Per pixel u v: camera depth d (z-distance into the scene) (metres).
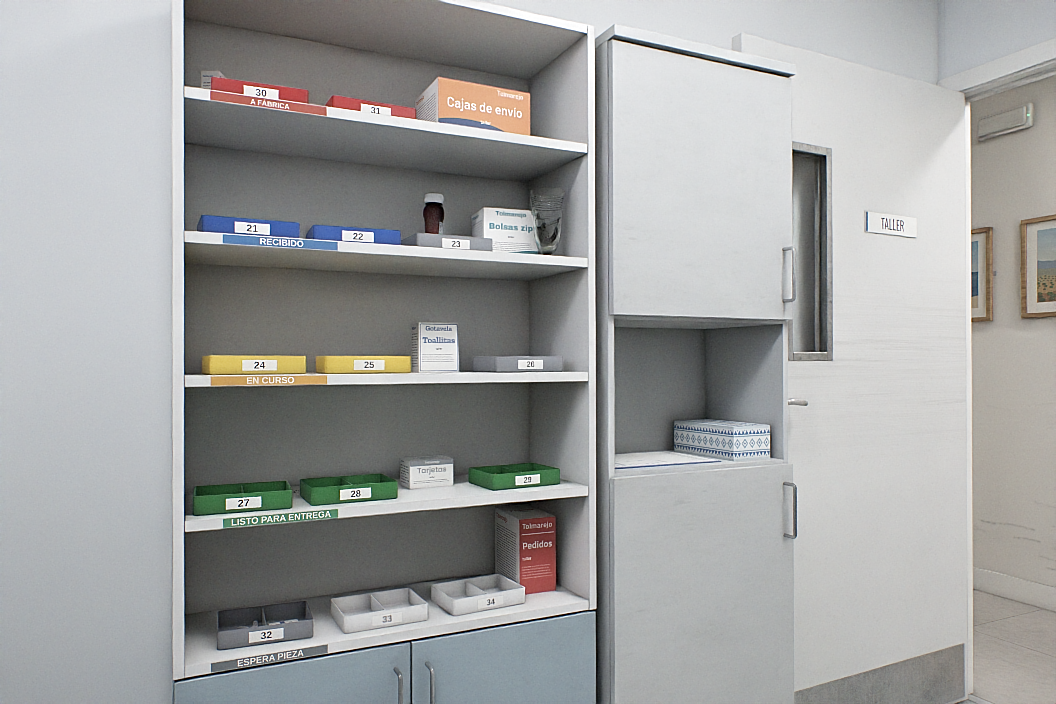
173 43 1.274
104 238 1.499
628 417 2.024
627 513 1.642
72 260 1.474
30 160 1.445
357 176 1.708
